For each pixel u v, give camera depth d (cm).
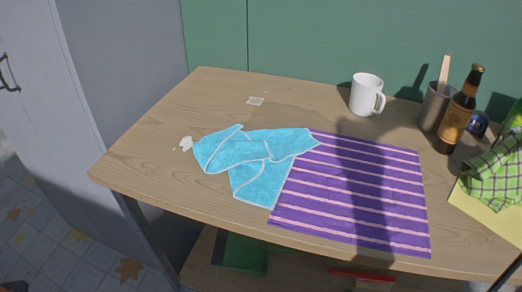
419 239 41.7
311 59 80.9
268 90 79.8
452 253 39.1
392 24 66.3
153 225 93.7
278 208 47.7
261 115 69.8
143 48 70.2
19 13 44.4
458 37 61.4
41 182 106.4
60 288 108.4
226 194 50.1
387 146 60.8
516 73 59.7
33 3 41.6
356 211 46.9
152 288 115.2
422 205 47.4
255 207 47.9
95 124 59.7
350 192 50.4
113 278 116.8
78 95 55.2
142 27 67.4
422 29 64.1
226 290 96.4
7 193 151.8
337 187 51.3
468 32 59.4
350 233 43.4
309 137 62.3
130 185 51.0
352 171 54.6
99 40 54.4
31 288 104.5
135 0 61.6
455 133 53.9
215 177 53.3
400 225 44.2
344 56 76.9
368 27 69.2
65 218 128.1
